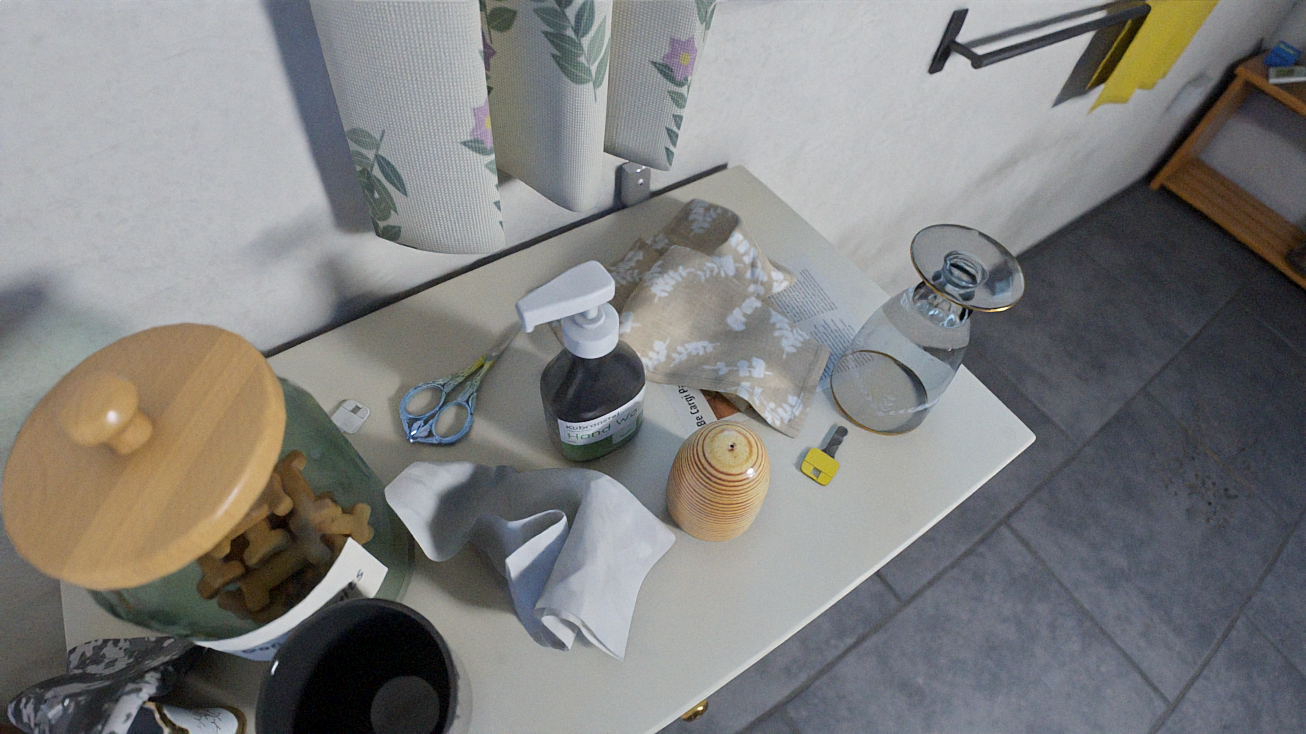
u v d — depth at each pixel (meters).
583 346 0.309
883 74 0.635
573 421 0.348
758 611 0.346
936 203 0.991
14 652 0.528
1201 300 1.532
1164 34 0.838
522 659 0.328
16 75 0.243
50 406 0.207
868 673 0.990
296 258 0.412
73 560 0.174
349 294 0.462
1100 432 1.278
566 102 0.343
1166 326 1.470
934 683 0.979
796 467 0.401
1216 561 1.097
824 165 0.708
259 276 0.405
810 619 0.345
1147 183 1.845
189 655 0.287
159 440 0.200
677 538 0.371
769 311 0.459
